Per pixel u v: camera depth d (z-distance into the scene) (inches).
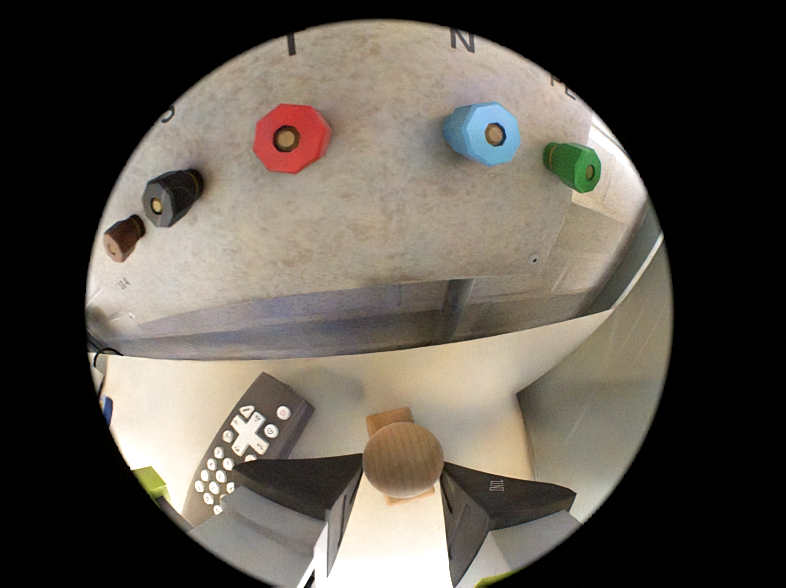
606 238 5.66
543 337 6.16
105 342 8.87
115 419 3.32
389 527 3.01
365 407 5.28
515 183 2.20
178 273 2.76
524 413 4.17
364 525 3.06
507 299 9.03
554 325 6.44
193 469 3.41
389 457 2.09
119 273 2.12
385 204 2.53
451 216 2.71
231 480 2.97
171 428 4.20
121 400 4.22
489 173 2.13
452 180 2.26
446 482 2.23
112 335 8.05
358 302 8.33
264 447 3.71
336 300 8.11
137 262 2.18
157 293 2.98
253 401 4.55
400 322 9.67
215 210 2.11
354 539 2.77
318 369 6.13
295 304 8.05
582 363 2.42
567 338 5.95
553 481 2.34
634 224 4.45
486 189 2.33
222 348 10.44
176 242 2.26
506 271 3.65
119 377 5.15
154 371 5.81
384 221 2.74
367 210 2.58
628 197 3.45
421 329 10.32
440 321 7.78
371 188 2.33
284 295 3.69
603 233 5.47
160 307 3.34
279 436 4.00
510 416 4.59
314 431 4.82
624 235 5.23
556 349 5.73
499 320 10.48
